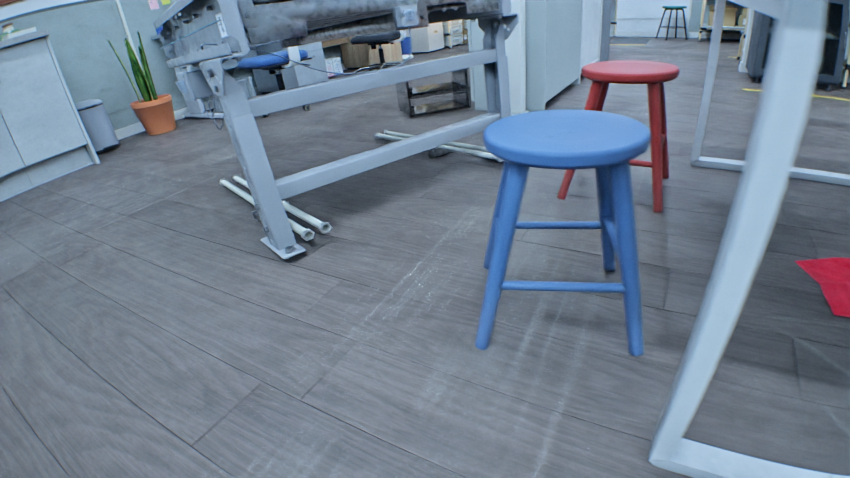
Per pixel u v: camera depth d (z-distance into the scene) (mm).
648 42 5255
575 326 925
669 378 772
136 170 2320
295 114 3131
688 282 1013
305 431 752
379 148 1453
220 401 826
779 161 347
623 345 860
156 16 3162
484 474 651
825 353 760
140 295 1189
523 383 804
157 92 3328
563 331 915
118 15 2913
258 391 844
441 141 1563
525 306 1000
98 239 1558
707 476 581
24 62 2068
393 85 3811
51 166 2380
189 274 1269
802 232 1146
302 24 1068
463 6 1582
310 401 812
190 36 1356
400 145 1458
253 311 1080
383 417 766
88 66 2829
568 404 751
